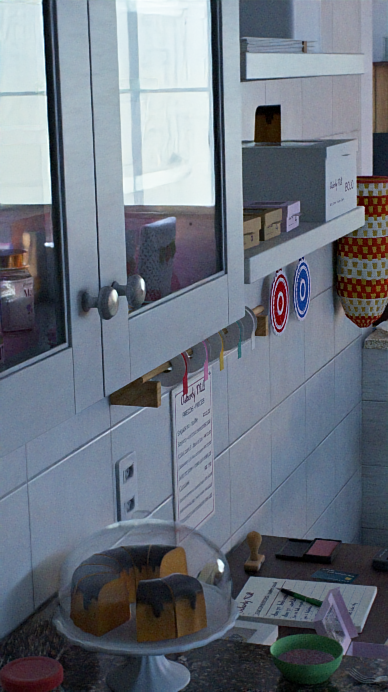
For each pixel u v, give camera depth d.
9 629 1.878
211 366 2.631
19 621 1.906
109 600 1.853
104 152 1.358
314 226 2.338
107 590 1.847
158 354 1.526
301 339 3.276
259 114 2.568
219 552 2.748
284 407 3.160
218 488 2.723
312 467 3.433
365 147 3.846
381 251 3.485
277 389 3.097
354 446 3.880
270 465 3.071
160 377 2.242
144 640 1.819
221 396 2.715
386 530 3.999
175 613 1.824
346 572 2.655
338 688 1.900
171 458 2.458
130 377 1.450
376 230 3.472
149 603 1.813
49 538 1.987
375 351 3.898
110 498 2.198
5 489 1.848
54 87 1.253
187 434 2.517
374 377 3.915
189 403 2.519
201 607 1.851
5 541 1.855
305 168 2.394
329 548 2.754
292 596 2.503
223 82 1.697
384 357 3.892
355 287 3.505
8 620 1.874
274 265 2.086
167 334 1.550
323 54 2.309
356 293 3.511
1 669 1.697
